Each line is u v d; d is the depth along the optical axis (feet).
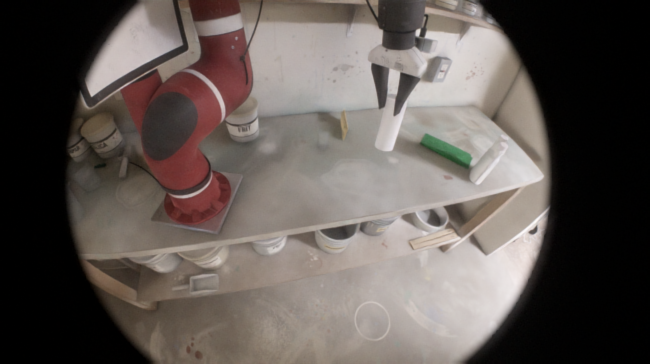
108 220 1.935
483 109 4.122
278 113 3.272
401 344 3.669
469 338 3.641
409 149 2.887
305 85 3.021
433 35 2.774
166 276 3.578
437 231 4.467
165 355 3.273
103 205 2.045
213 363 3.323
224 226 2.000
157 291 3.389
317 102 3.271
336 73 2.977
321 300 4.194
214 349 3.484
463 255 4.904
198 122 1.279
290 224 2.050
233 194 2.197
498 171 2.703
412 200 2.310
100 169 2.379
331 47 2.687
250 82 1.659
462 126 3.385
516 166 2.804
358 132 3.081
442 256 4.887
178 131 1.220
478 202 5.065
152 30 1.095
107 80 0.947
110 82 0.969
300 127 3.094
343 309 4.094
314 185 2.384
